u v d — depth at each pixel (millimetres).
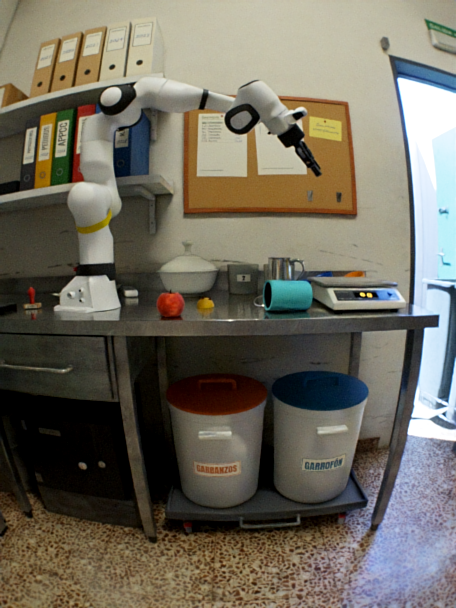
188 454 1061
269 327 852
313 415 1003
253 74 1341
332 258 1460
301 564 892
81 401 1161
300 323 850
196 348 1523
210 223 1445
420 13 1229
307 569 863
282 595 756
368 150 1385
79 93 1104
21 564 753
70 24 1280
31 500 1137
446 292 1599
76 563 839
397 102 1341
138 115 997
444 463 1330
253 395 1105
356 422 1044
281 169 1395
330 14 1269
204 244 1458
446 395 1676
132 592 753
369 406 1559
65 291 1002
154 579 827
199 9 1279
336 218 1435
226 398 1085
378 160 1391
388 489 962
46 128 1102
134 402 936
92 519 1087
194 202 1420
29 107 1120
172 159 1406
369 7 1246
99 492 1053
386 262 1458
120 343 894
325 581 793
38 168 1127
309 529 1074
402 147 1377
